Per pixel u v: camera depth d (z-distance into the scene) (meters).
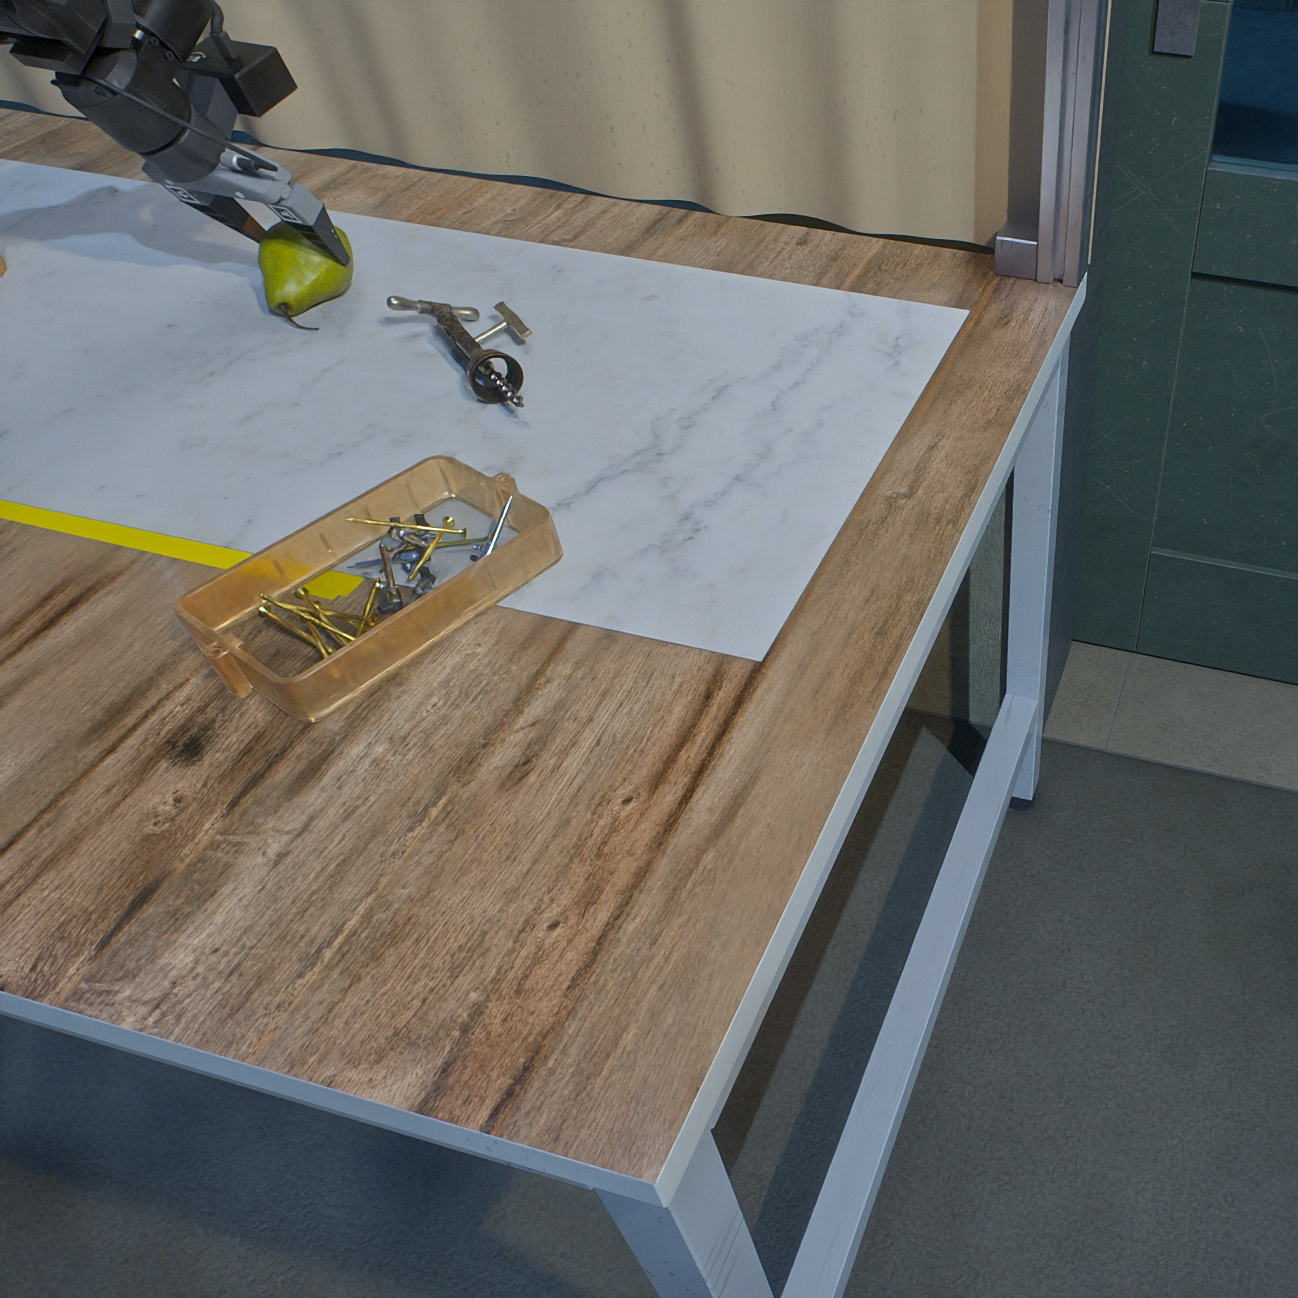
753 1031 0.606
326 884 0.586
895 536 0.794
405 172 1.183
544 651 0.707
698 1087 0.517
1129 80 1.219
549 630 0.720
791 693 0.688
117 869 0.589
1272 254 1.308
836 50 1.007
